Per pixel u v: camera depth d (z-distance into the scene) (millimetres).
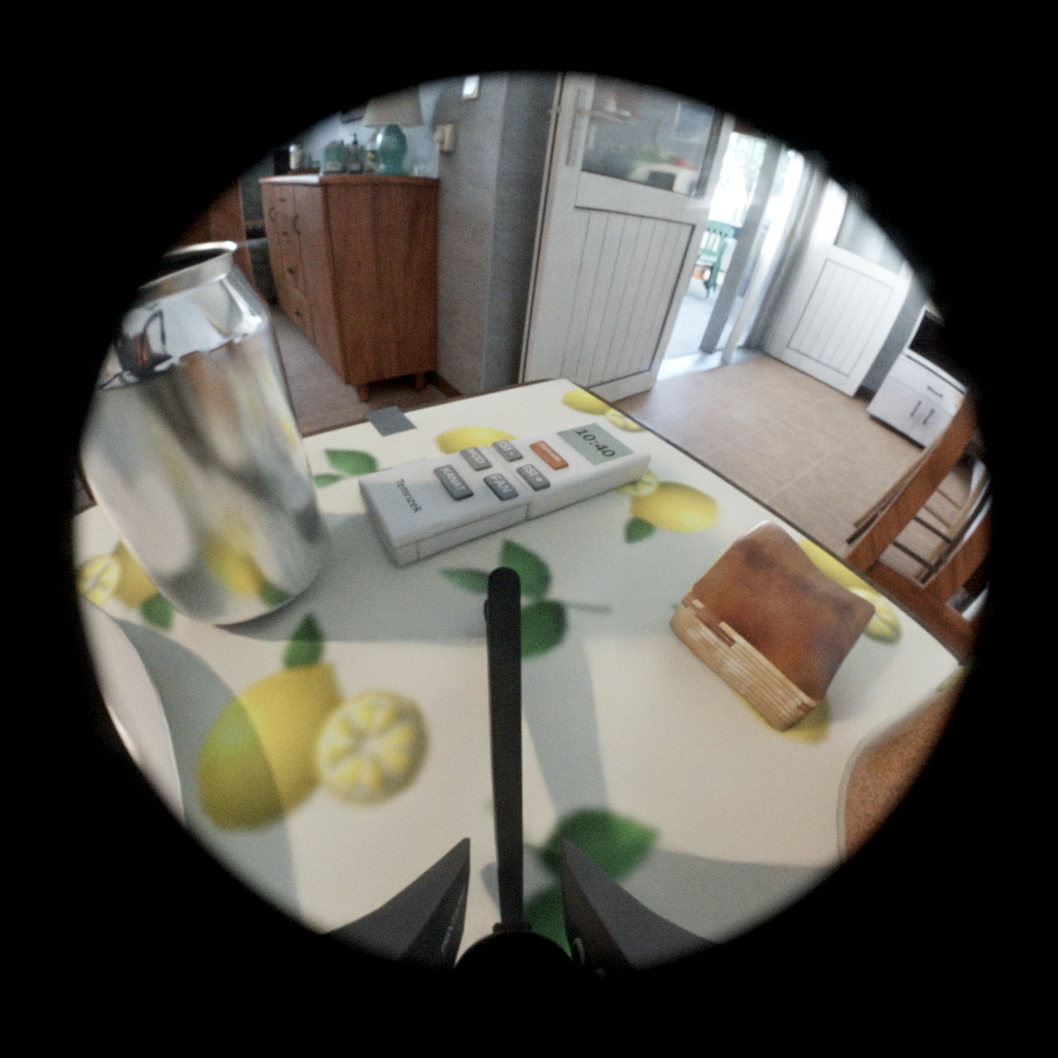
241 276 90
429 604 154
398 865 94
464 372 1626
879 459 2030
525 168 1104
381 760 113
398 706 125
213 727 110
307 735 114
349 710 122
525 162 1091
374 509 162
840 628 135
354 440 225
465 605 156
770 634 131
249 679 123
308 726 116
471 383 1614
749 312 2475
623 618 161
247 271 277
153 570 105
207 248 94
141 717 94
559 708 132
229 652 128
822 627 134
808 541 213
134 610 131
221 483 97
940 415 2062
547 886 95
